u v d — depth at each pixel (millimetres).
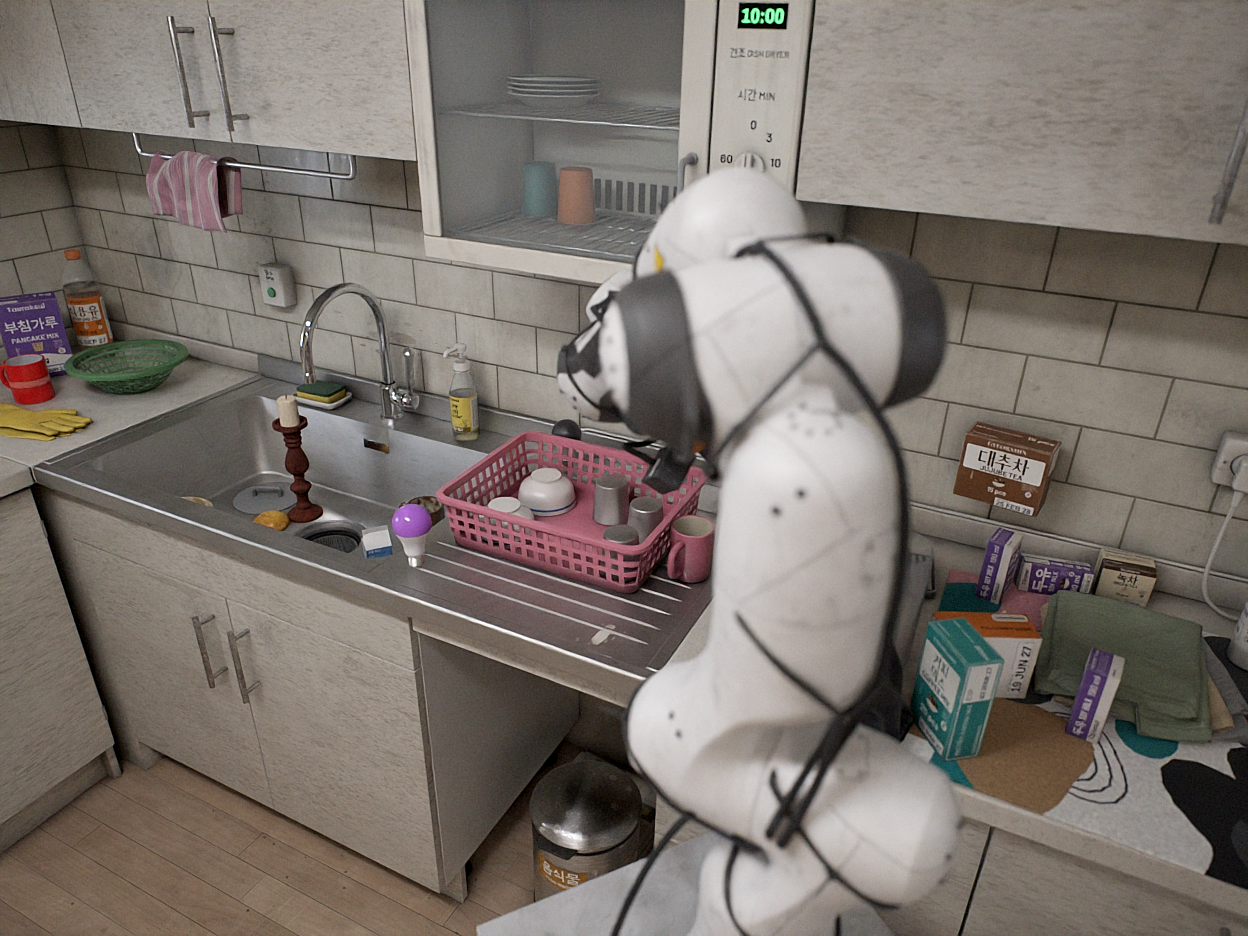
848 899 609
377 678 1535
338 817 1797
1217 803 1015
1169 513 1359
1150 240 1226
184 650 1807
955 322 1389
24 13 1611
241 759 1886
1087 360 1324
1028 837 1016
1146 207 948
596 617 1322
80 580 1898
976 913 1139
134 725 2060
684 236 590
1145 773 1055
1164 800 1018
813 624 510
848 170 1071
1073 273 1286
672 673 676
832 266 528
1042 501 1364
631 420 545
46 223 2213
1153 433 1324
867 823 579
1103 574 1365
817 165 1085
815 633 514
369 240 1864
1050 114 954
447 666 1569
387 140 1360
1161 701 1129
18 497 1733
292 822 2008
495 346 1825
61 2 1557
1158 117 912
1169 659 1181
